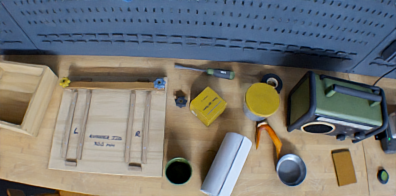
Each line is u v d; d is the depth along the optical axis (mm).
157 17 729
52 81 853
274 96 788
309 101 673
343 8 622
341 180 755
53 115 831
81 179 745
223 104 787
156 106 839
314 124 734
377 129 675
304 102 727
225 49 868
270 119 851
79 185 736
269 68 938
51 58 931
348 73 946
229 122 842
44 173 744
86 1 663
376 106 675
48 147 782
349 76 940
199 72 919
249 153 800
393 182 756
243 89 896
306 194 745
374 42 739
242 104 871
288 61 908
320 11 648
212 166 718
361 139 759
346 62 874
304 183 760
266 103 777
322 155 800
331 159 794
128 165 754
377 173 772
